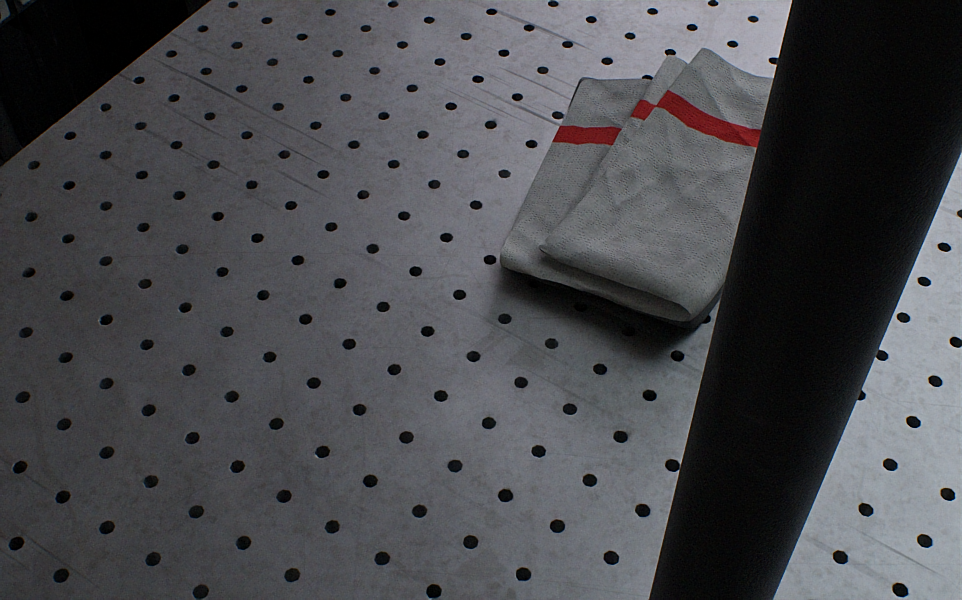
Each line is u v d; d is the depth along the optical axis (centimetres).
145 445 52.3
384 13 69.8
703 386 14.8
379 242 59.3
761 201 11.9
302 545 49.4
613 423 53.0
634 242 56.5
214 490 51.0
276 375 54.5
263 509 50.4
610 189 58.6
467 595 48.1
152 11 146.8
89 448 52.2
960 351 55.3
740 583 17.0
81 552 49.3
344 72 66.7
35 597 48.1
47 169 62.3
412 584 48.4
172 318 56.5
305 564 48.9
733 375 13.8
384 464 51.7
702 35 68.5
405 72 66.7
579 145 62.4
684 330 56.0
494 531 49.8
